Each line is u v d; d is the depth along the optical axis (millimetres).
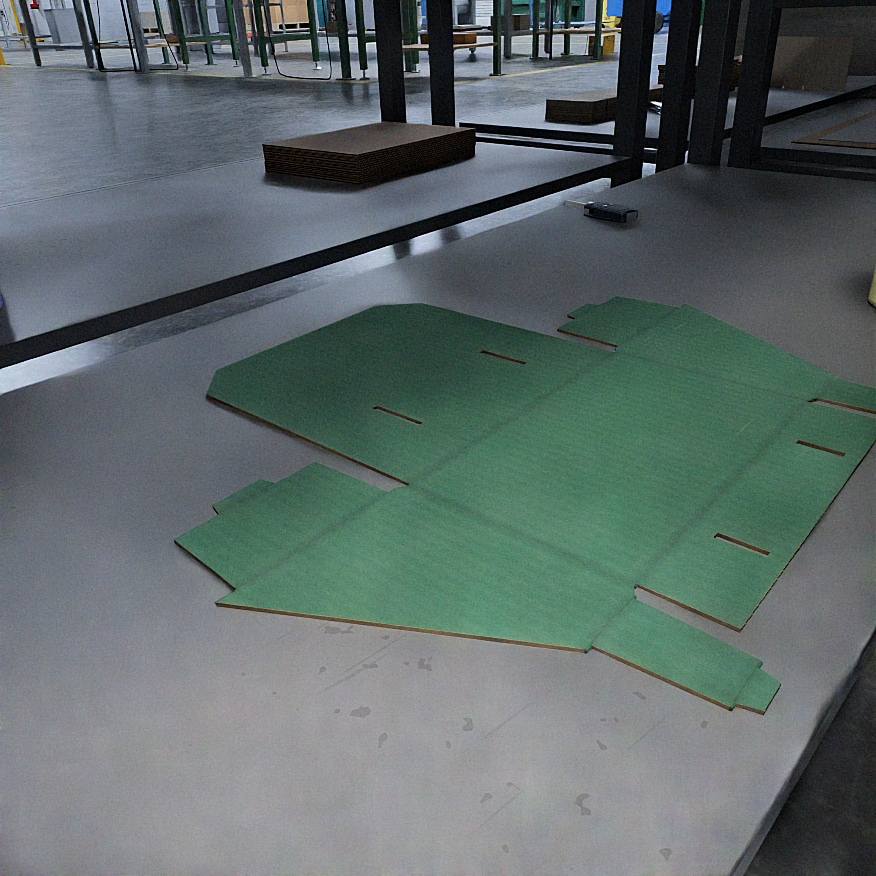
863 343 608
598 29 6054
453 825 265
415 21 5474
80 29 7439
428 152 1317
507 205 1125
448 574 377
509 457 471
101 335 734
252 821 270
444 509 426
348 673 328
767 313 672
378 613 355
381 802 274
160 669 334
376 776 283
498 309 705
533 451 476
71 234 1006
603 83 4474
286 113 3769
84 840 266
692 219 957
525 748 292
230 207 1110
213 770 288
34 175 2535
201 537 411
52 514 441
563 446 480
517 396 543
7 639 353
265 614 361
